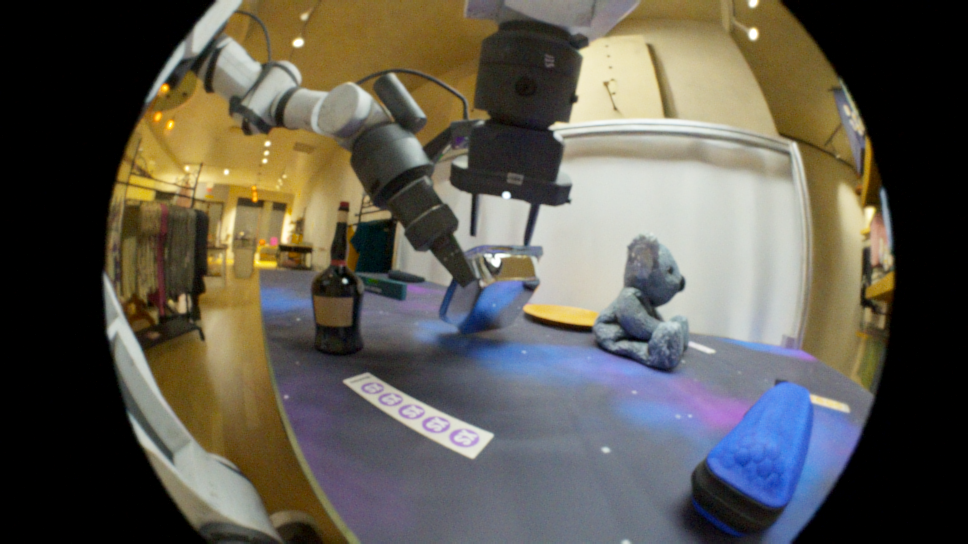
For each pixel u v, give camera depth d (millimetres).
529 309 570
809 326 1028
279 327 234
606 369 279
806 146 830
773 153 333
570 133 693
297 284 528
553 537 62
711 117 860
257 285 3319
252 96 166
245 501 71
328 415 122
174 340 630
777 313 366
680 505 63
